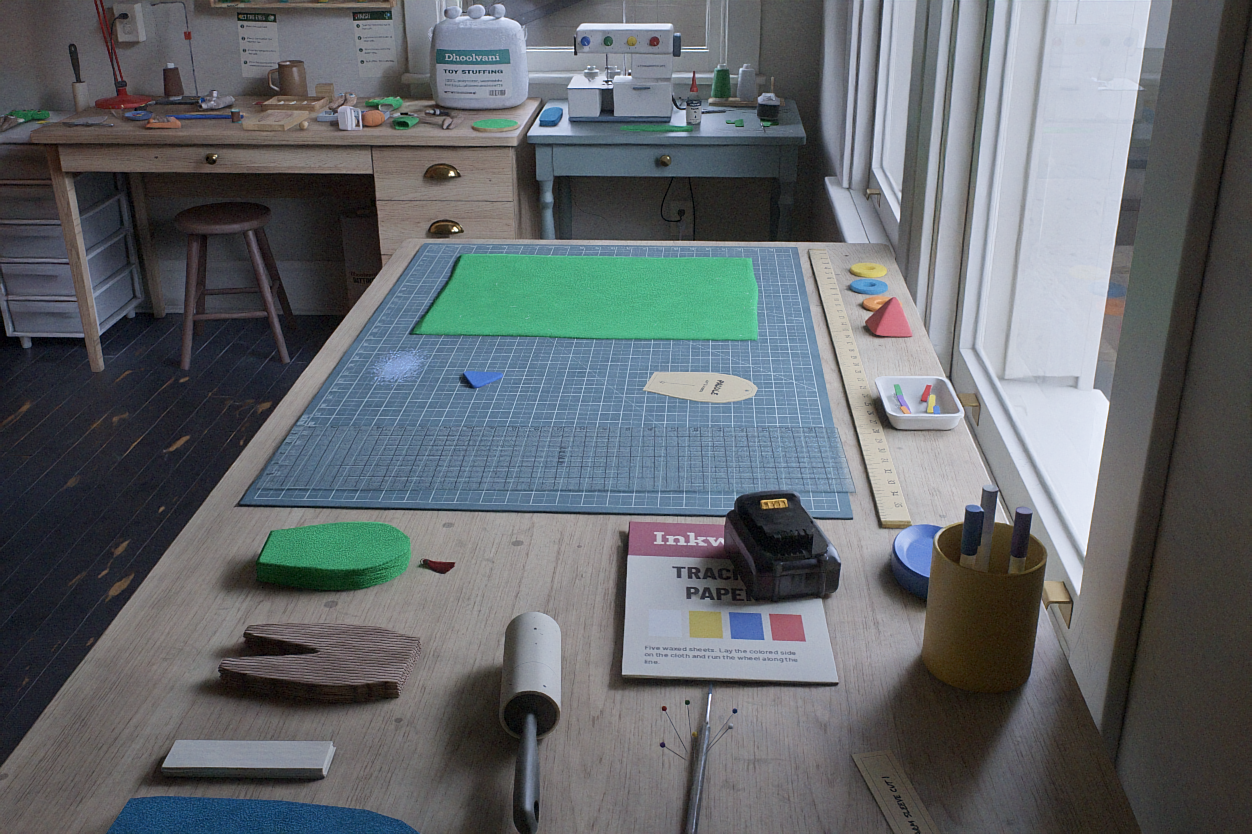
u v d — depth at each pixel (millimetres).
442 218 3748
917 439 1430
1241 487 839
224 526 1259
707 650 1050
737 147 3634
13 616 2768
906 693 1006
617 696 1005
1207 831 884
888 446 1414
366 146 3675
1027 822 874
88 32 4194
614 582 1159
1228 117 862
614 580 1163
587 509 1280
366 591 1149
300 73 4081
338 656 1032
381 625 1099
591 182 4297
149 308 4546
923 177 1983
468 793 904
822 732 963
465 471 1351
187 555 1209
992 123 1863
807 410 1497
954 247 1979
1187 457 933
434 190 3716
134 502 3242
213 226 3910
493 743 954
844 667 1038
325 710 992
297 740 959
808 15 4041
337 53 4175
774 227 4204
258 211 4059
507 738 959
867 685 1016
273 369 4050
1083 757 935
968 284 1962
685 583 1144
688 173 3672
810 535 1126
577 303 1838
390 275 1981
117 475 3381
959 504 1290
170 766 920
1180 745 936
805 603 1119
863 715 982
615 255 2058
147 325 4427
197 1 4134
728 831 868
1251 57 835
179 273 4496
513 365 1631
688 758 937
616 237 4369
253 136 3662
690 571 1163
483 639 1078
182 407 3784
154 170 3741
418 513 1281
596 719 979
